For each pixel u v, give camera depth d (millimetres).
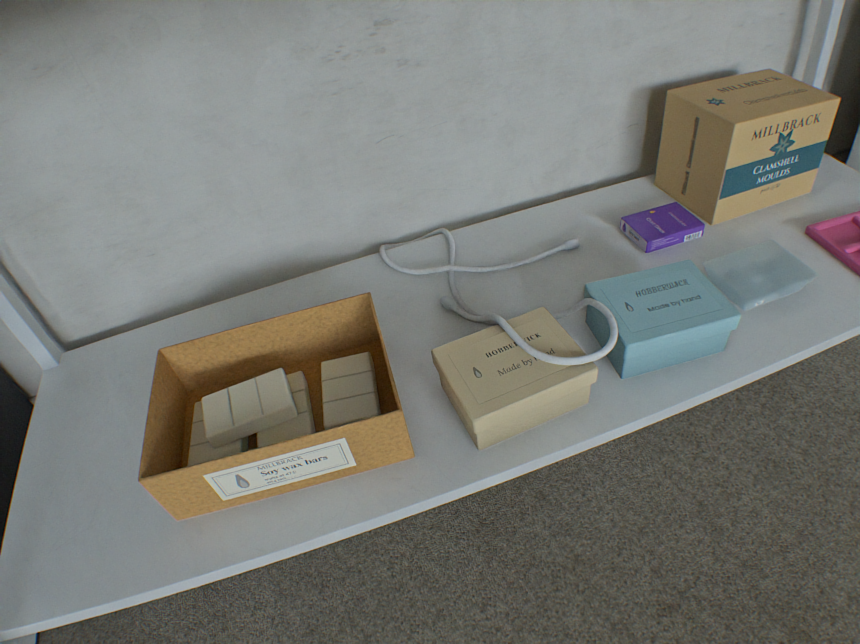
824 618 504
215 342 571
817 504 595
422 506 484
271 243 742
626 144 821
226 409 522
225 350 582
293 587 614
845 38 808
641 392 532
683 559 579
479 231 767
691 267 574
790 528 581
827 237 647
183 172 638
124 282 704
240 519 486
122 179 617
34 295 669
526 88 710
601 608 555
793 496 608
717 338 536
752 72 722
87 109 553
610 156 827
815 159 701
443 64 655
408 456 508
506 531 634
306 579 620
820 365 740
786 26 761
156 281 720
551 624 551
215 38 554
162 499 463
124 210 642
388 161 719
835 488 605
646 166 862
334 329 601
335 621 581
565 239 729
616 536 610
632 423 509
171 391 561
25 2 463
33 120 538
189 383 600
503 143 755
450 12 615
